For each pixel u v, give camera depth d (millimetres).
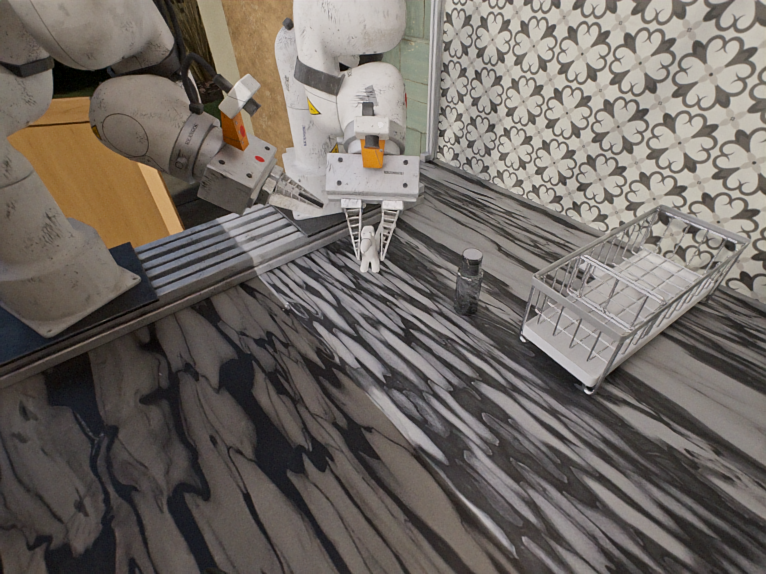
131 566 342
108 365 510
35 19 316
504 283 613
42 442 431
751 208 533
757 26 458
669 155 582
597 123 643
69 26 321
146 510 376
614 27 569
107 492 389
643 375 478
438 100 889
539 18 646
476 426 433
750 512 362
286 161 694
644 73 564
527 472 394
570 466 397
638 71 569
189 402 465
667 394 457
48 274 467
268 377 489
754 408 441
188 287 574
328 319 563
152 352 525
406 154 1559
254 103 397
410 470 398
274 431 434
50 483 397
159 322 567
